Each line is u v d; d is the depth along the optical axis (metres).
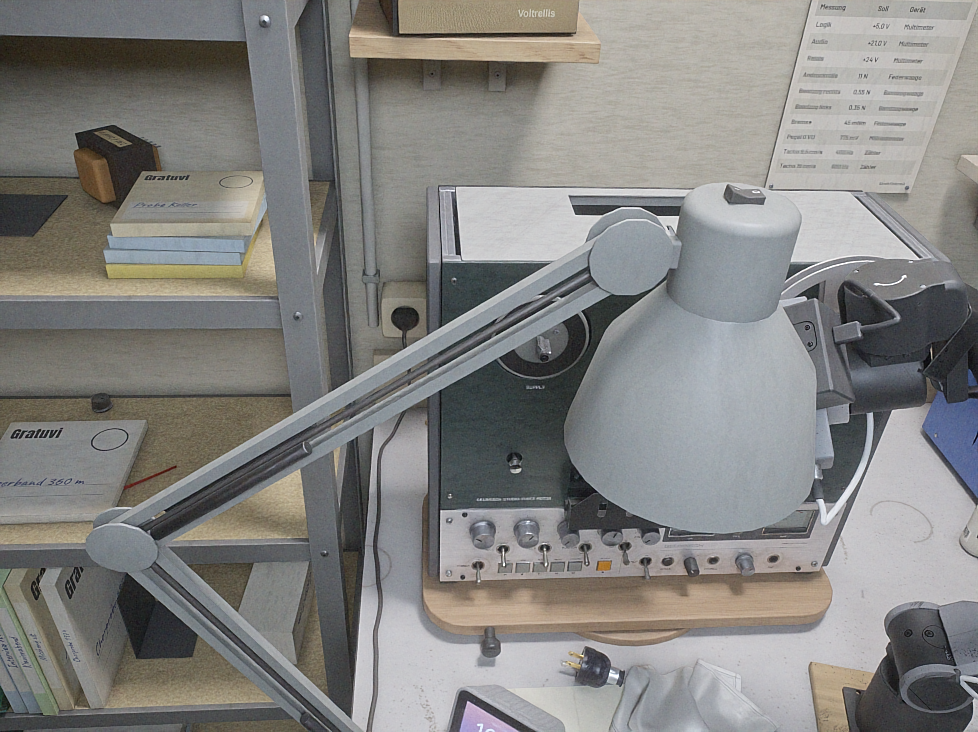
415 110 1.027
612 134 1.063
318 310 0.844
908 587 1.023
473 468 0.838
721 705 0.869
